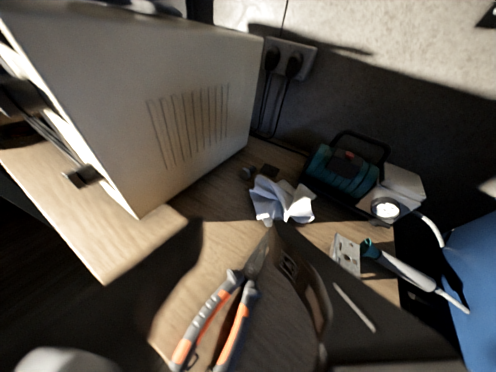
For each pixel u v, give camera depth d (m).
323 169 0.366
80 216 0.280
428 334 0.051
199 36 0.204
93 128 0.159
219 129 0.337
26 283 0.833
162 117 0.216
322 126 0.491
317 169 0.373
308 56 0.384
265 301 0.235
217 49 0.237
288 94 0.494
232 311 0.221
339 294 0.062
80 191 0.315
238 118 0.379
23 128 1.089
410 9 0.297
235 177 0.412
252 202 0.362
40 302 0.792
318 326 0.066
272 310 0.229
